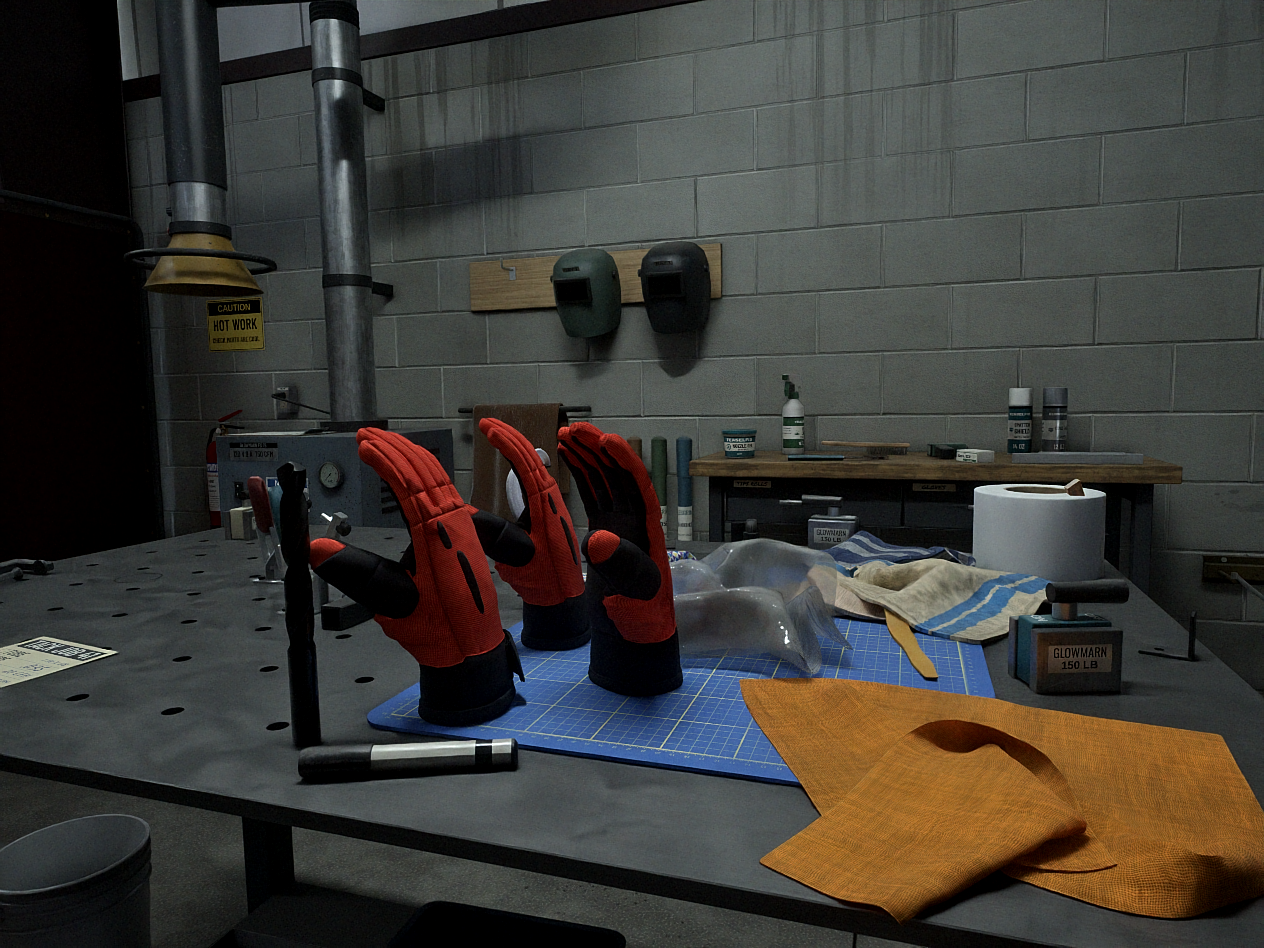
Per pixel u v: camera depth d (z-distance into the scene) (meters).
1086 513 0.994
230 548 1.331
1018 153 2.449
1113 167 2.374
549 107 2.912
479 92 2.997
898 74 2.535
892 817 0.454
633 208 2.848
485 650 0.597
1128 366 2.409
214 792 0.502
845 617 0.851
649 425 2.904
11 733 0.598
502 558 0.735
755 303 2.743
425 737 0.578
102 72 3.538
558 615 0.755
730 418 2.808
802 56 2.620
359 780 0.515
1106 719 0.585
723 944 1.631
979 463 2.163
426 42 3.038
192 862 1.954
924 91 2.515
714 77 2.717
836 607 0.845
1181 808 0.461
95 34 3.505
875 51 2.550
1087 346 2.442
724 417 2.817
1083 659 0.637
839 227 2.637
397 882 1.859
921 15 2.500
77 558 1.268
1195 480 2.382
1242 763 0.517
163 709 0.639
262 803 0.490
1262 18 2.228
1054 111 2.408
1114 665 0.638
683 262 2.603
